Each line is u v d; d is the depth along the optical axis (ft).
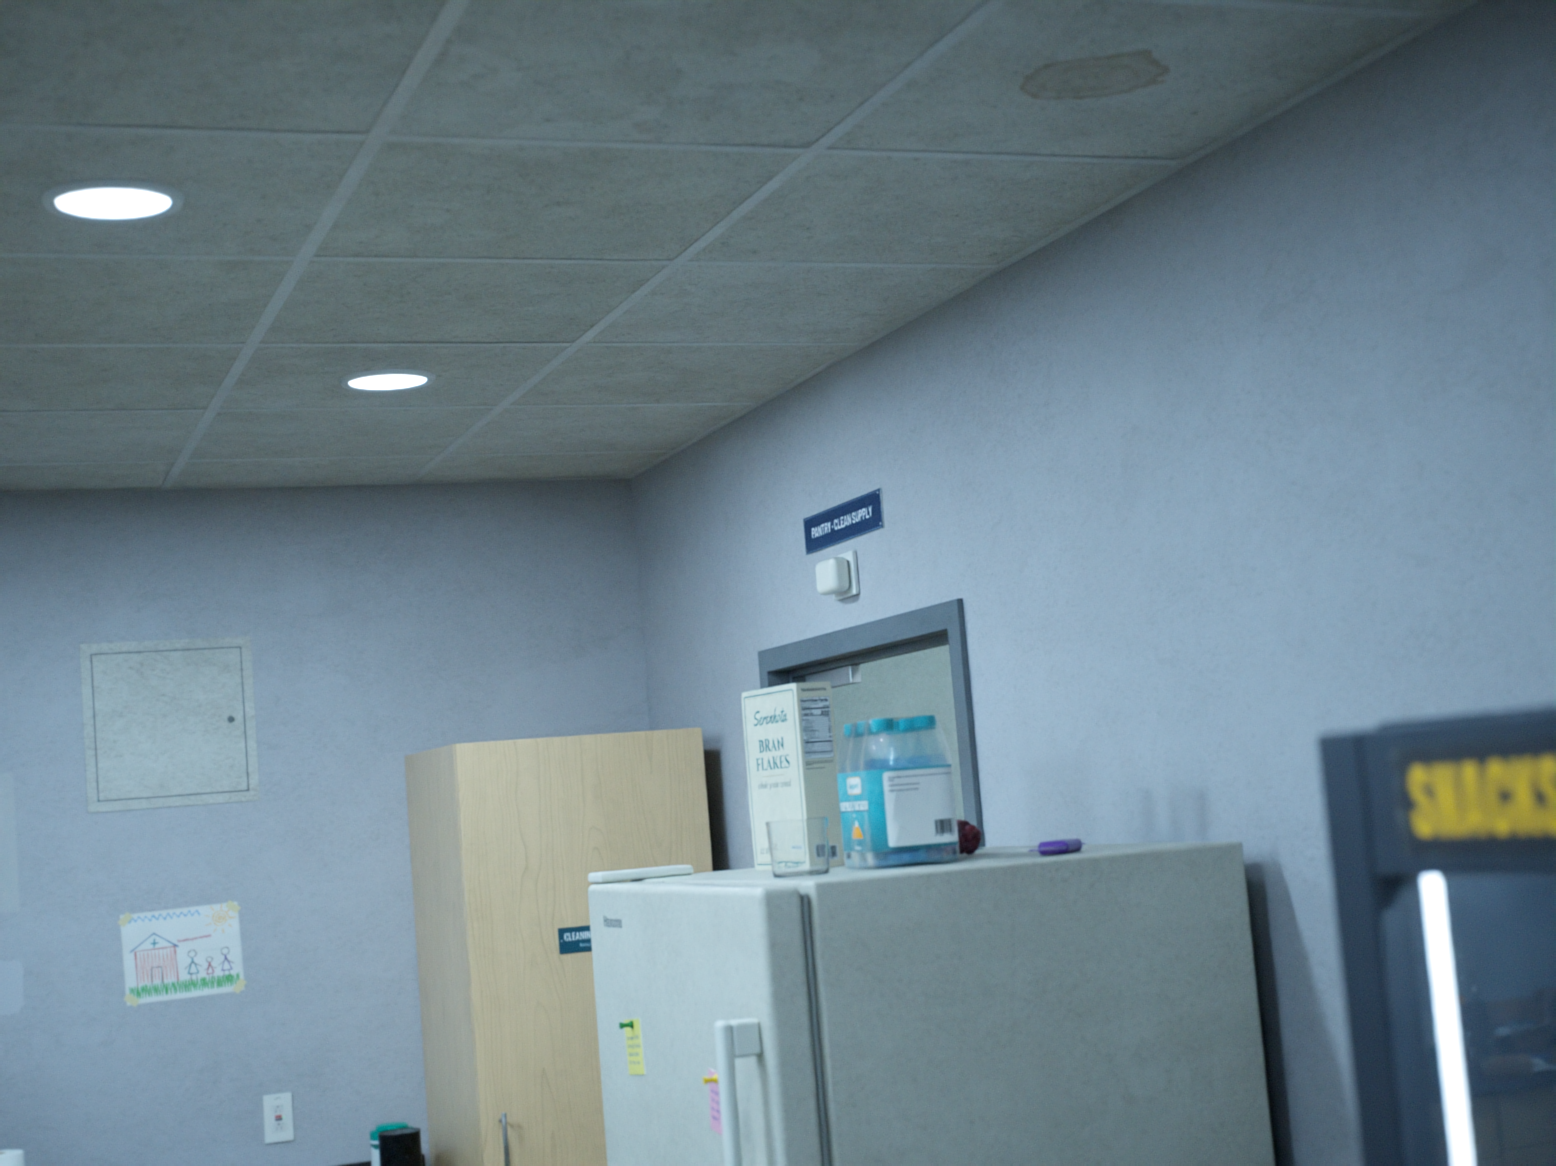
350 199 10.312
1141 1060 10.017
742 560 16.978
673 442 17.847
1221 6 8.650
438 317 12.833
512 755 16.849
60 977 17.381
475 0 7.954
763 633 16.616
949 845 10.444
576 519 19.314
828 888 9.592
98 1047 17.416
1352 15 8.884
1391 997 5.163
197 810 17.898
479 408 15.723
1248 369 10.441
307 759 18.254
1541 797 4.631
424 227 10.893
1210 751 10.883
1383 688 9.570
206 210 10.291
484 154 9.786
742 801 17.193
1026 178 10.884
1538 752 4.634
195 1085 17.635
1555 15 8.412
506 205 10.620
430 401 15.316
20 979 17.275
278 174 9.830
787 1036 9.445
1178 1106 10.054
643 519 19.259
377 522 18.698
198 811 17.900
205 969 17.766
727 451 17.195
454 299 12.425
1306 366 10.005
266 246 11.001
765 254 11.974
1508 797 4.727
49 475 17.033
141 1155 17.429
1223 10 8.696
